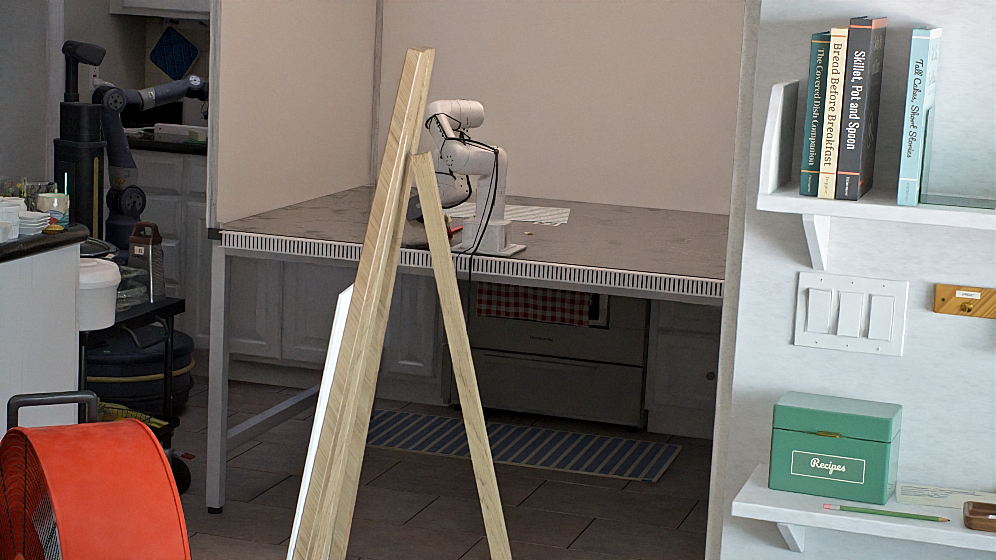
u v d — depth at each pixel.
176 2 7.312
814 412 2.695
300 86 5.929
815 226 2.639
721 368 2.938
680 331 6.596
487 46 6.407
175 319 7.182
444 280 2.606
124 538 3.343
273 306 7.045
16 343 4.720
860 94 2.561
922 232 2.754
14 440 3.560
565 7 6.303
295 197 5.978
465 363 2.622
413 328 6.885
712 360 6.559
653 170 6.295
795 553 2.886
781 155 2.684
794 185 2.740
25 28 7.021
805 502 2.679
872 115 2.661
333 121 6.219
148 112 7.760
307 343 7.031
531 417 6.890
